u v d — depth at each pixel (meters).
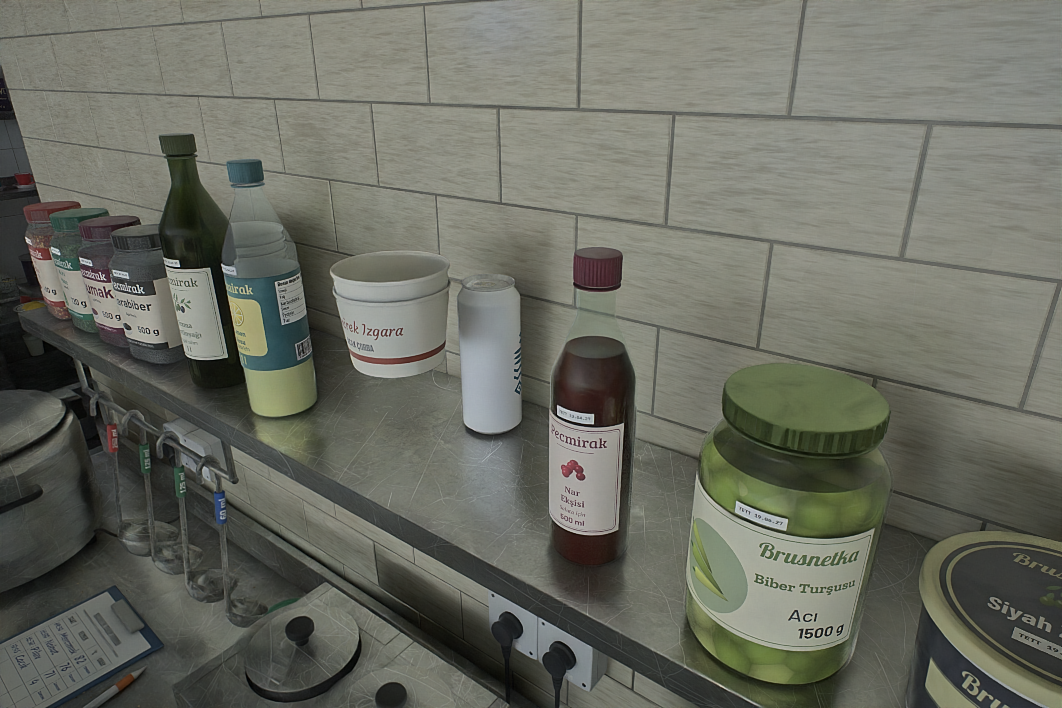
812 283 0.568
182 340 0.837
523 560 0.552
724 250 0.606
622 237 0.665
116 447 1.160
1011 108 0.452
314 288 1.016
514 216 0.739
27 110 1.458
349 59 0.815
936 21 0.461
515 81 0.682
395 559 1.126
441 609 1.089
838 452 0.374
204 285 0.795
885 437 0.572
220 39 0.958
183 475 1.029
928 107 0.480
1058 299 0.471
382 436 0.738
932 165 0.489
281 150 0.958
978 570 0.394
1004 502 0.532
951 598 0.373
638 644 0.474
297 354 0.760
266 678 0.890
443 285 0.606
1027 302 0.481
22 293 3.162
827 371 0.442
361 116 0.834
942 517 0.565
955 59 0.462
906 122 0.492
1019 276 0.480
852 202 0.529
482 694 0.887
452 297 0.839
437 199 0.801
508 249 0.759
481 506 0.620
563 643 0.858
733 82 0.555
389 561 1.140
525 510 0.613
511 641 0.887
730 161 0.577
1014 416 0.509
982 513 0.545
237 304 0.724
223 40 0.957
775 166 0.556
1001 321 0.495
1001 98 0.453
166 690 1.116
